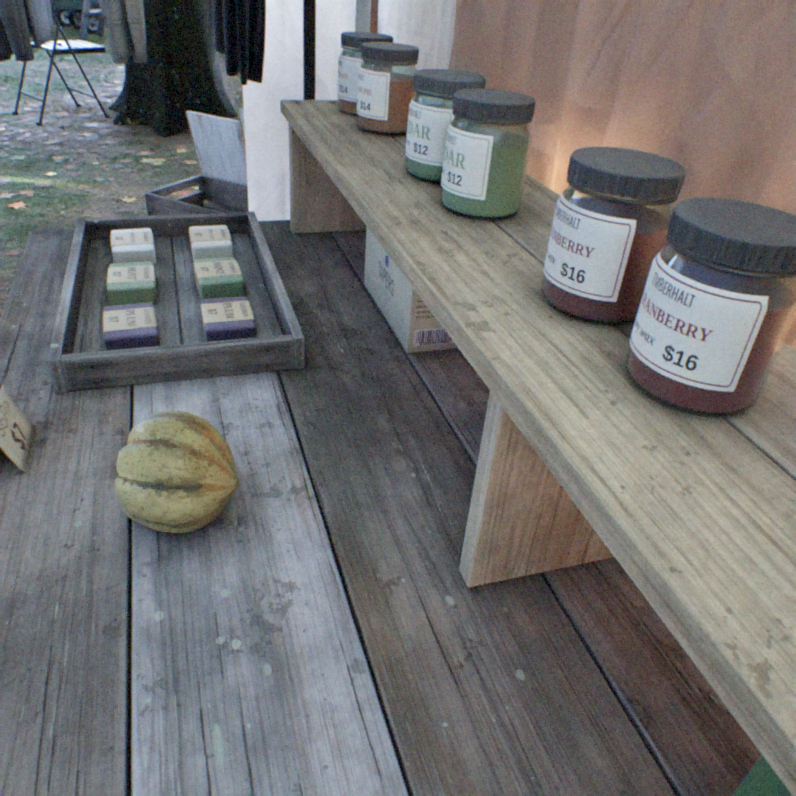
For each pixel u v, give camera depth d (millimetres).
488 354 422
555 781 404
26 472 595
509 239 594
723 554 291
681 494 323
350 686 446
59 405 680
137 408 686
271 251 1049
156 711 422
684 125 659
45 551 522
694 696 457
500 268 538
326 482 613
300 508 583
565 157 864
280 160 1850
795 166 546
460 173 611
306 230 1121
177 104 4583
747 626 260
